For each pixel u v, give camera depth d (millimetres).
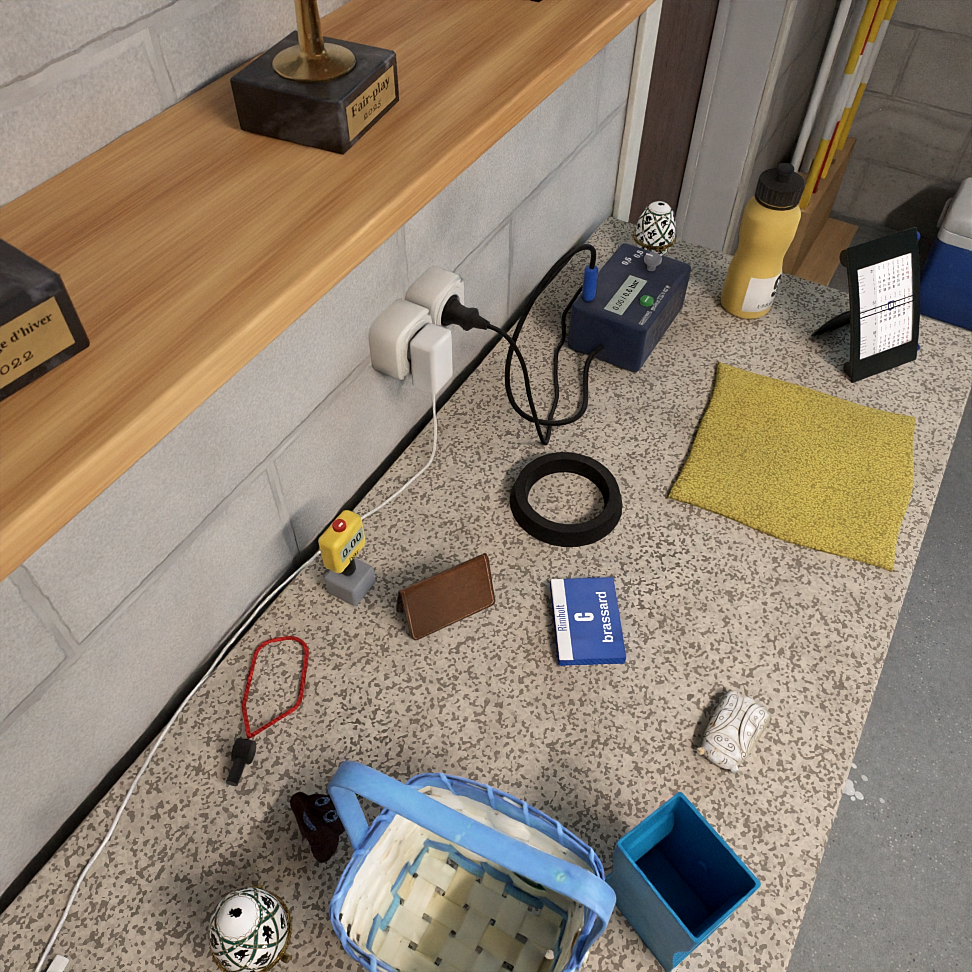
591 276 1118
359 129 554
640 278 1187
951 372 1188
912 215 2906
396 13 689
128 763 870
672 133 2200
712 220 2514
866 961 1527
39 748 740
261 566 946
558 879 542
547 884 540
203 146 556
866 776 1741
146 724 871
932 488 1054
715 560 983
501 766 827
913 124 2717
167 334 438
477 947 727
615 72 1277
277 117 548
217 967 716
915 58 2593
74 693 752
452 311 1000
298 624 926
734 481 1053
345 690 877
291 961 719
